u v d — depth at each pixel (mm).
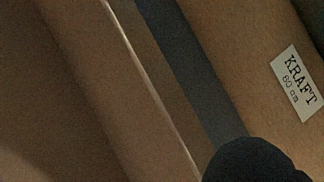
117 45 320
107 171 403
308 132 605
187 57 767
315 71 618
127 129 362
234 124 763
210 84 766
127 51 314
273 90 609
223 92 766
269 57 609
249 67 615
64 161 401
